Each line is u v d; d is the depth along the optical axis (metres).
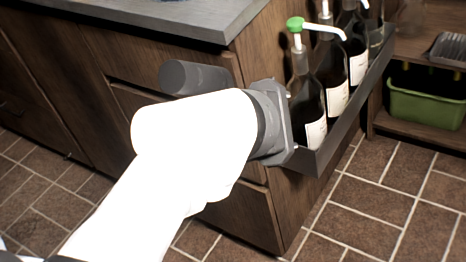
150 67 0.976
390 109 1.604
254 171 1.042
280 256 1.315
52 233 1.690
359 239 1.421
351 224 1.464
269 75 0.936
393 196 1.505
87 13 0.926
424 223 1.415
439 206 1.445
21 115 1.794
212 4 0.797
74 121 1.493
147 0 0.859
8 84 1.610
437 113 1.496
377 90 1.559
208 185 0.381
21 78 1.488
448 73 1.563
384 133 1.680
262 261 1.436
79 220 1.708
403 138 1.643
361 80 1.119
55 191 1.841
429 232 1.390
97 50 1.057
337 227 1.467
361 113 1.800
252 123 0.448
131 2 0.867
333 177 1.609
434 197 1.472
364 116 1.786
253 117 0.452
